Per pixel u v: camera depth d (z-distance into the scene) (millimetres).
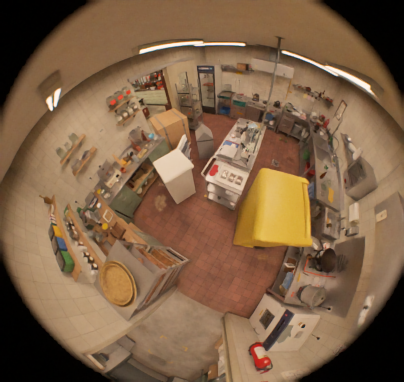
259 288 1629
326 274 953
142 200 2697
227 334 862
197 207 2531
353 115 1089
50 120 690
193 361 742
